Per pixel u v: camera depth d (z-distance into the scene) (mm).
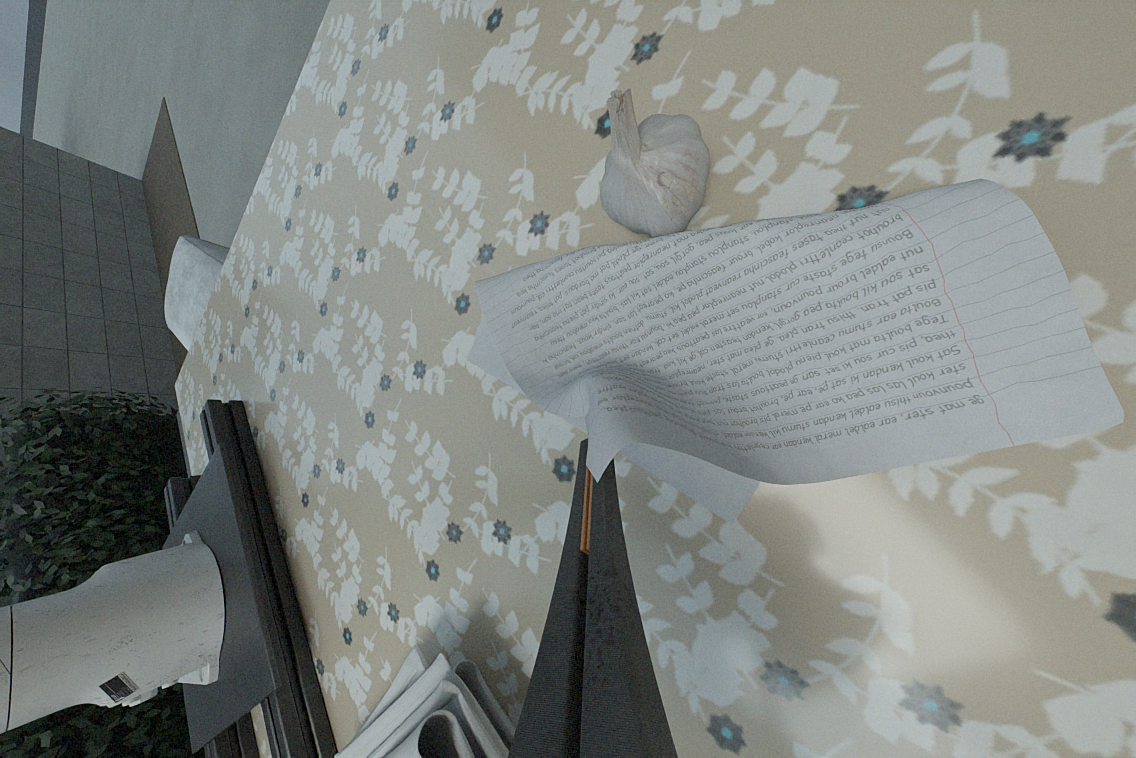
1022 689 131
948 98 146
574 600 97
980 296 130
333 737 372
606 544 101
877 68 158
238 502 423
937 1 149
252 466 479
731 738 181
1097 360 122
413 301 325
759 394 176
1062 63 131
